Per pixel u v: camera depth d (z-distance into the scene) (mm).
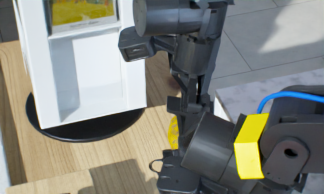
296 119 618
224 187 733
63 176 1026
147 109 1257
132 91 1170
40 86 1105
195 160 675
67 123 1212
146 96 1288
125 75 1147
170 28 830
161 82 1321
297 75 1267
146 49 881
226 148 668
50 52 1074
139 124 1224
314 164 628
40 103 1125
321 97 616
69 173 1031
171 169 744
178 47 888
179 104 883
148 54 886
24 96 1294
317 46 2776
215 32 859
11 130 1218
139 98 1184
